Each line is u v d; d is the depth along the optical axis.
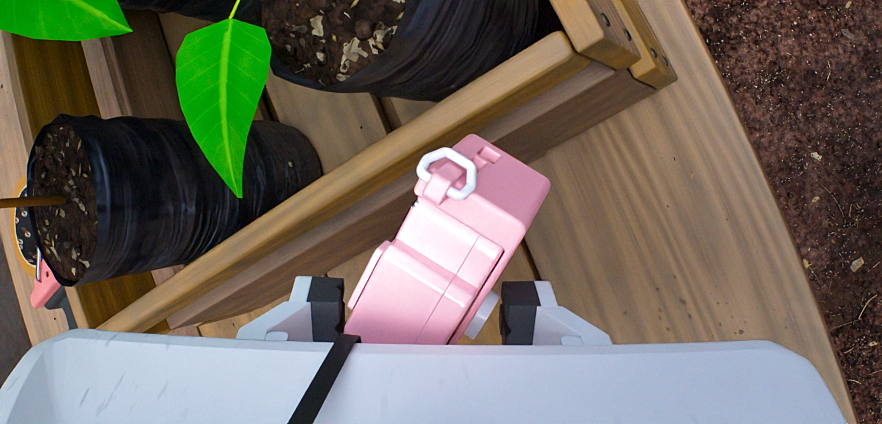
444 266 0.193
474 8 0.256
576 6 0.236
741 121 0.383
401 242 0.193
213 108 0.207
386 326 0.195
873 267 1.023
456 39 0.256
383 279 0.190
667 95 0.392
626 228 0.408
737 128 0.375
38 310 0.698
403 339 0.194
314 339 0.206
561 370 0.162
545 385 0.157
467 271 0.191
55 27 0.188
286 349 0.164
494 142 0.317
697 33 0.383
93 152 0.312
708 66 0.380
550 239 0.429
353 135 0.461
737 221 0.379
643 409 0.150
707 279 0.388
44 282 0.580
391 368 0.160
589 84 0.295
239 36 0.200
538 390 0.155
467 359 0.165
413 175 0.335
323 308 0.202
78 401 0.139
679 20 0.385
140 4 0.311
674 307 0.398
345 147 0.464
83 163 0.324
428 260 0.192
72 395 0.140
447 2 0.239
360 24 0.238
